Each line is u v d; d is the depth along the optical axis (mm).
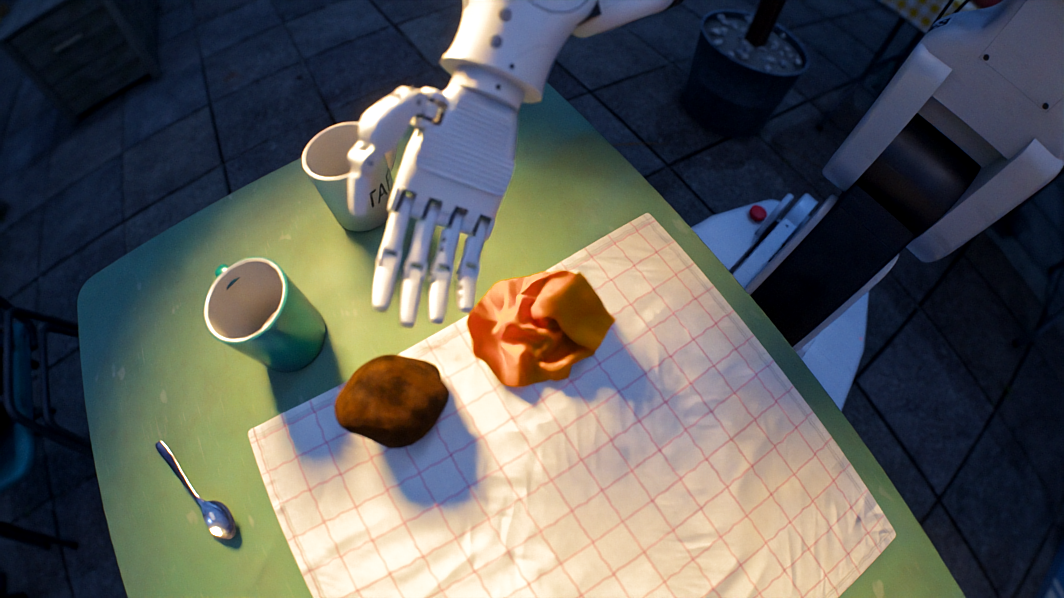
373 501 343
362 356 400
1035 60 239
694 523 337
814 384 391
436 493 348
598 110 1588
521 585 317
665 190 1420
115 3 1393
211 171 1466
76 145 1578
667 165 1480
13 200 1442
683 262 448
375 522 336
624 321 418
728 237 888
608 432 372
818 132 1595
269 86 1676
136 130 1594
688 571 320
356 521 335
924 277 1297
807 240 553
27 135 1651
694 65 1454
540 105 551
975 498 958
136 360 391
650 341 409
